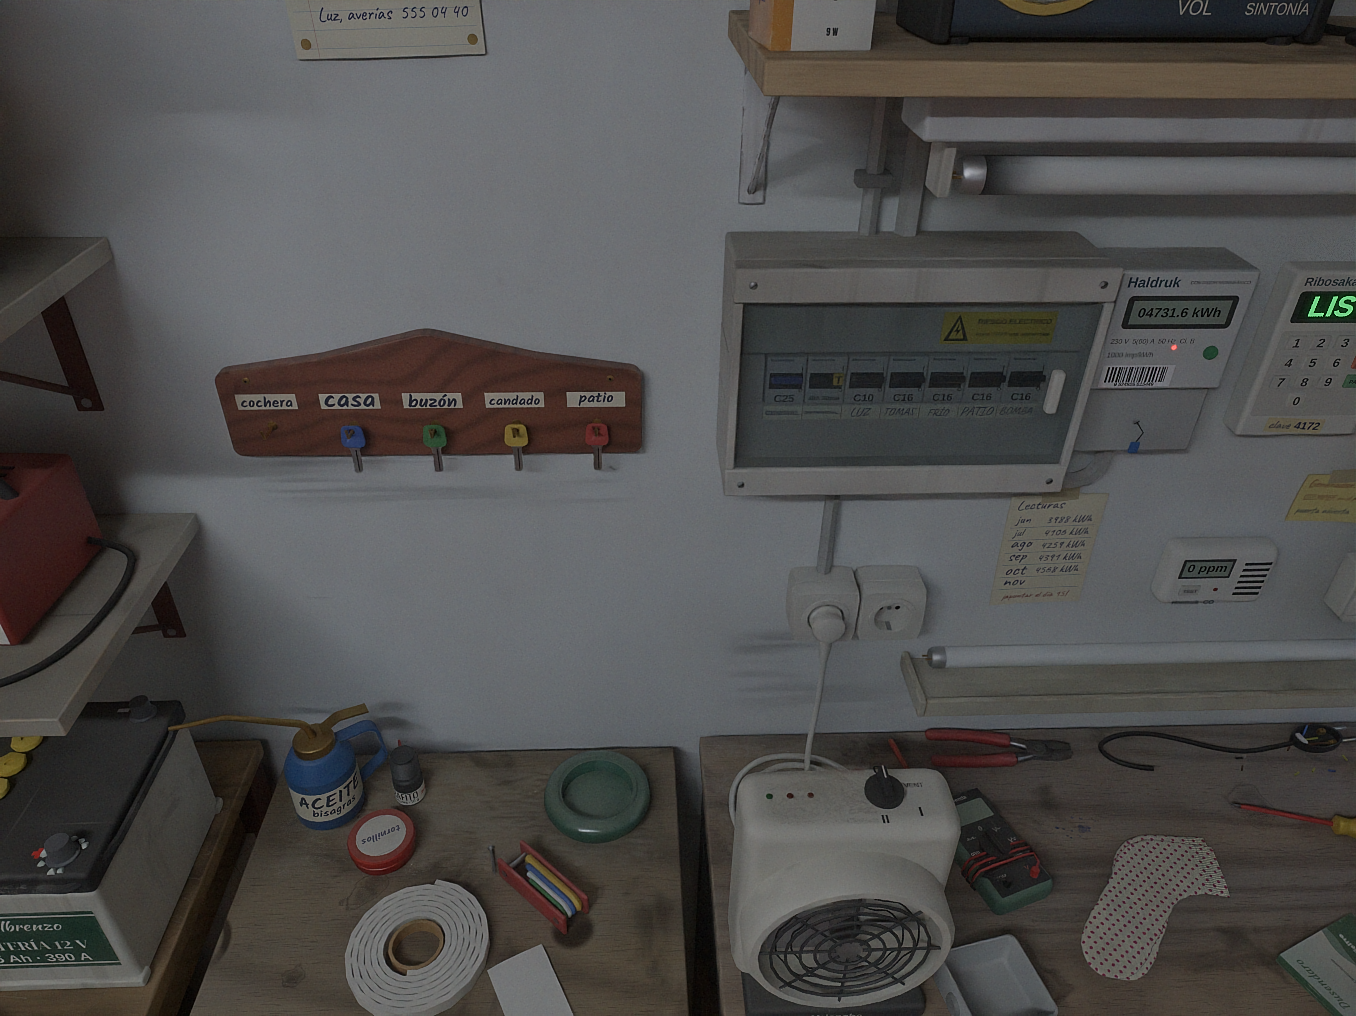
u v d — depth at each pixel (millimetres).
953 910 992
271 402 901
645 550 1038
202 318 870
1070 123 611
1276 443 995
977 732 1179
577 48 758
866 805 815
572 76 769
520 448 925
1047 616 1116
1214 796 1119
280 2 731
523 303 875
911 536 1043
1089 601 1106
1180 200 846
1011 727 1220
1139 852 1046
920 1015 895
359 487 978
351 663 1112
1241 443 993
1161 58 575
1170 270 818
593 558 1041
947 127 610
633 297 876
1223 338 854
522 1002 913
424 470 970
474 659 1117
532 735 1192
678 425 953
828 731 1210
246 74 758
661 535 1028
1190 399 902
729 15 740
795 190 827
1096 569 1080
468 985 919
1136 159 652
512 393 906
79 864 811
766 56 563
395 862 1021
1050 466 882
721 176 818
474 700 1154
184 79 758
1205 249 863
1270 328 897
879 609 1059
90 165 792
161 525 964
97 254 809
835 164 817
